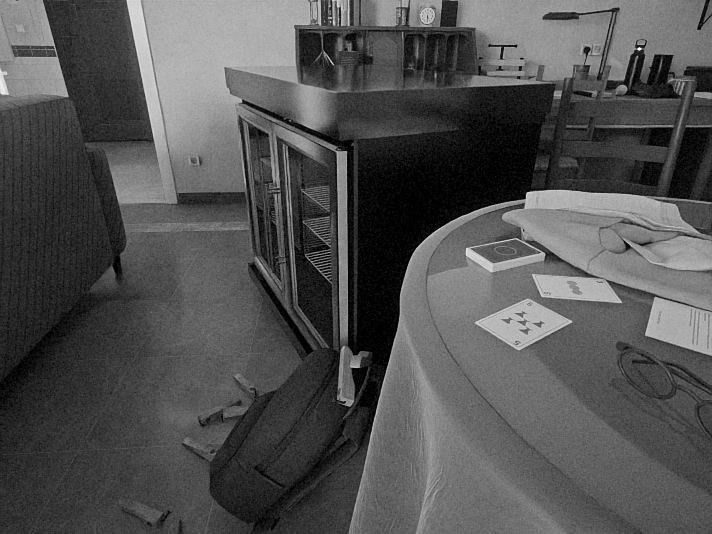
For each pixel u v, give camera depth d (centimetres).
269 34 266.7
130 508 104.8
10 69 449.6
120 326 175.1
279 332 172.5
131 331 172.2
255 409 106.0
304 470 85.7
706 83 266.4
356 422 83.1
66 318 179.8
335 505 108.4
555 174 144.2
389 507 67.8
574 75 238.8
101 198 189.7
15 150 136.2
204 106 281.8
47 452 121.5
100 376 149.0
